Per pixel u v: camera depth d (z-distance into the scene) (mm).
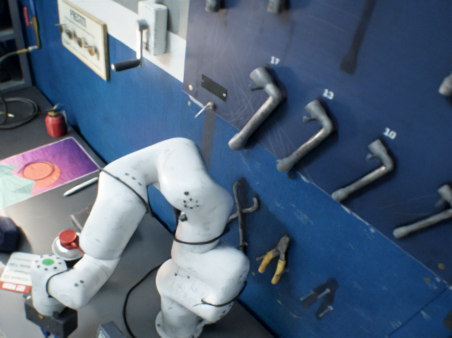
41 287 763
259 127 711
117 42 1033
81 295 733
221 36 682
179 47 824
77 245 915
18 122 1601
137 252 1190
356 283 683
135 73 1027
